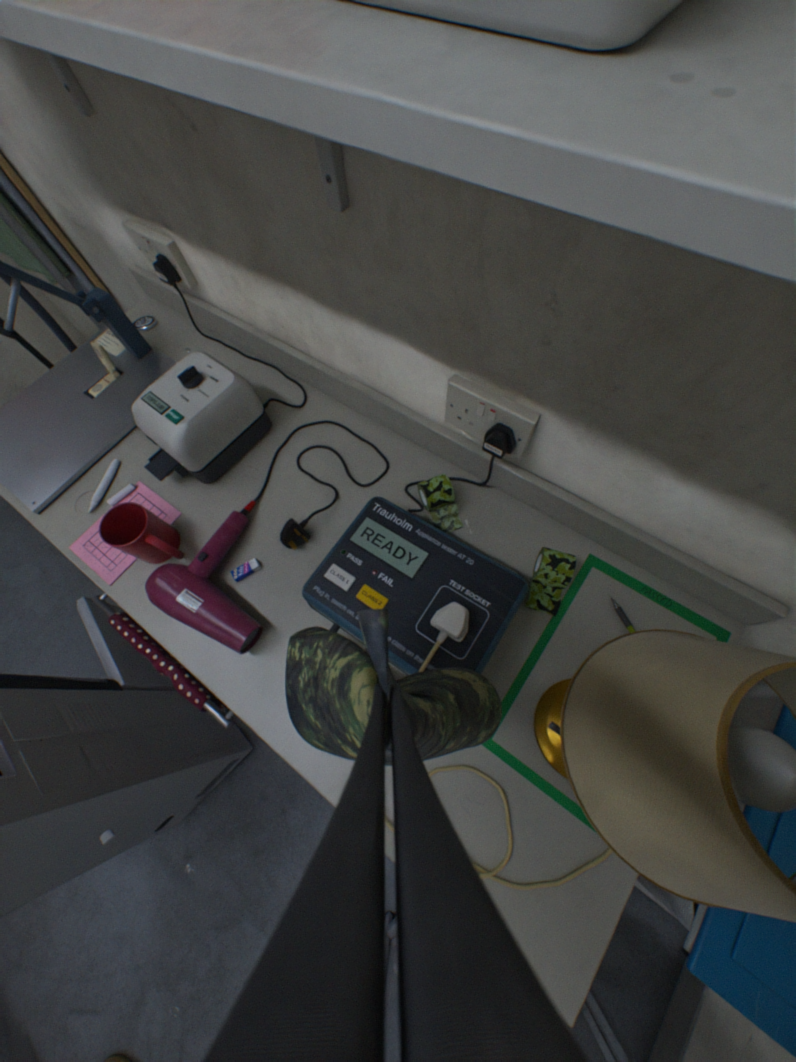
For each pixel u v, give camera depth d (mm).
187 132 512
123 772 814
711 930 481
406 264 469
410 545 574
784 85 120
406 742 96
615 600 615
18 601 1683
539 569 594
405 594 549
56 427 818
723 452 414
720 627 588
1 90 695
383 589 554
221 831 1308
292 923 52
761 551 486
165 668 700
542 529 669
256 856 1274
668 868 267
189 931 1214
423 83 138
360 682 174
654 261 321
